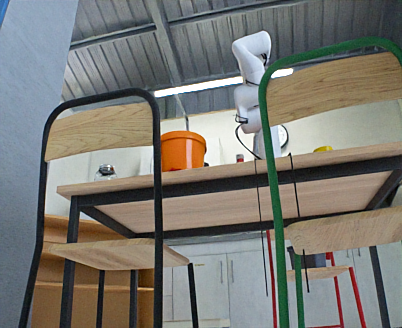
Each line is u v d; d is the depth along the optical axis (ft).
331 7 12.583
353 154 3.606
